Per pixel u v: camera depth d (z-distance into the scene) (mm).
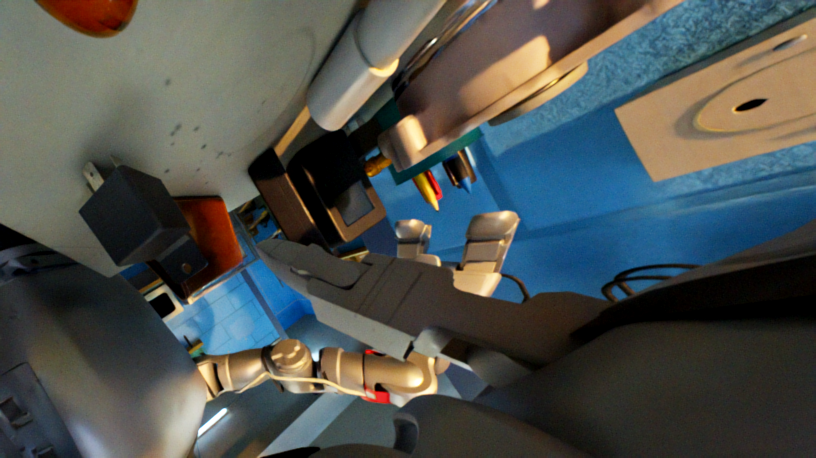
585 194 293
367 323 75
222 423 3344
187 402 298
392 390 277
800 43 203
